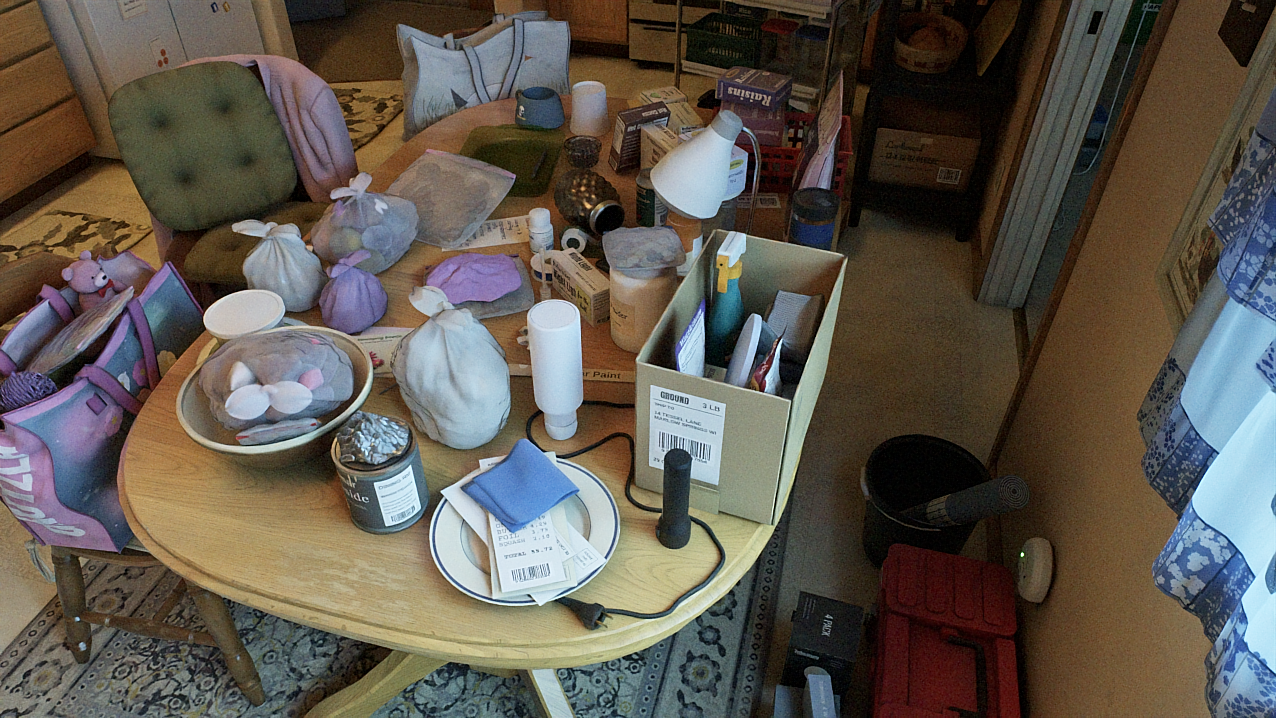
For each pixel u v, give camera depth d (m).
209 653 1.884
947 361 2.669
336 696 1.704
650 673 1.851
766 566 2.066
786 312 1.245
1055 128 2.493
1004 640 1.666
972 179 3.050
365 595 1.106
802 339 1.195
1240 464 0.841
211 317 1.386
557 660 1.063
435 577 1.128
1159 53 1.537
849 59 3.300
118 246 3.130
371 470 1.112
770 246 1.320
